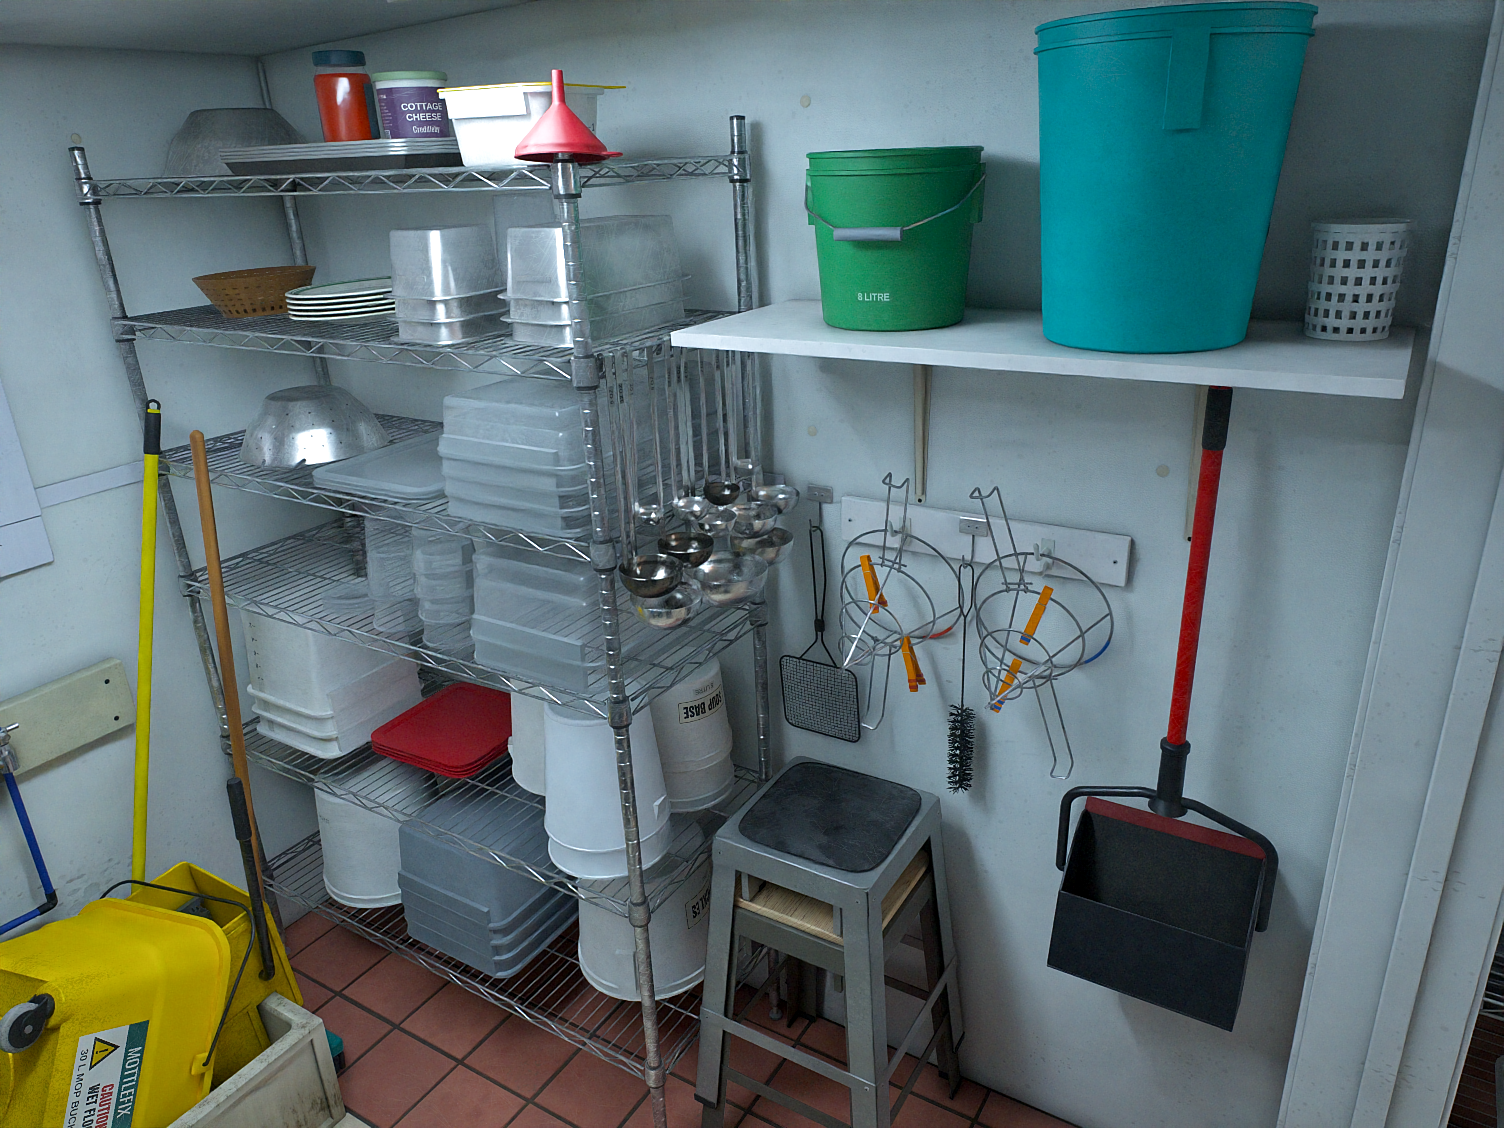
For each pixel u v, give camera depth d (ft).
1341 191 4.410
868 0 5.163
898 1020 7.410
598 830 6.051
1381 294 4.299
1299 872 5.503
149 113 6.961
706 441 5.706
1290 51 3.694
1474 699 4.248
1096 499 5.403
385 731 7.642
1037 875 6.377
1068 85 3.893
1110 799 5.942
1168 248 3.895
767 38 5.499
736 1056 7.498
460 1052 7.628
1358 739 4.590
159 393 7.313
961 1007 7.058
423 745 7.462
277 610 7.486
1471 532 4.092
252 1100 6.516
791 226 5.788
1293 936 5.641
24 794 6.983
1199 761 5.587
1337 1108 5.226
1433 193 4.249
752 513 6.045
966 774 6.190
